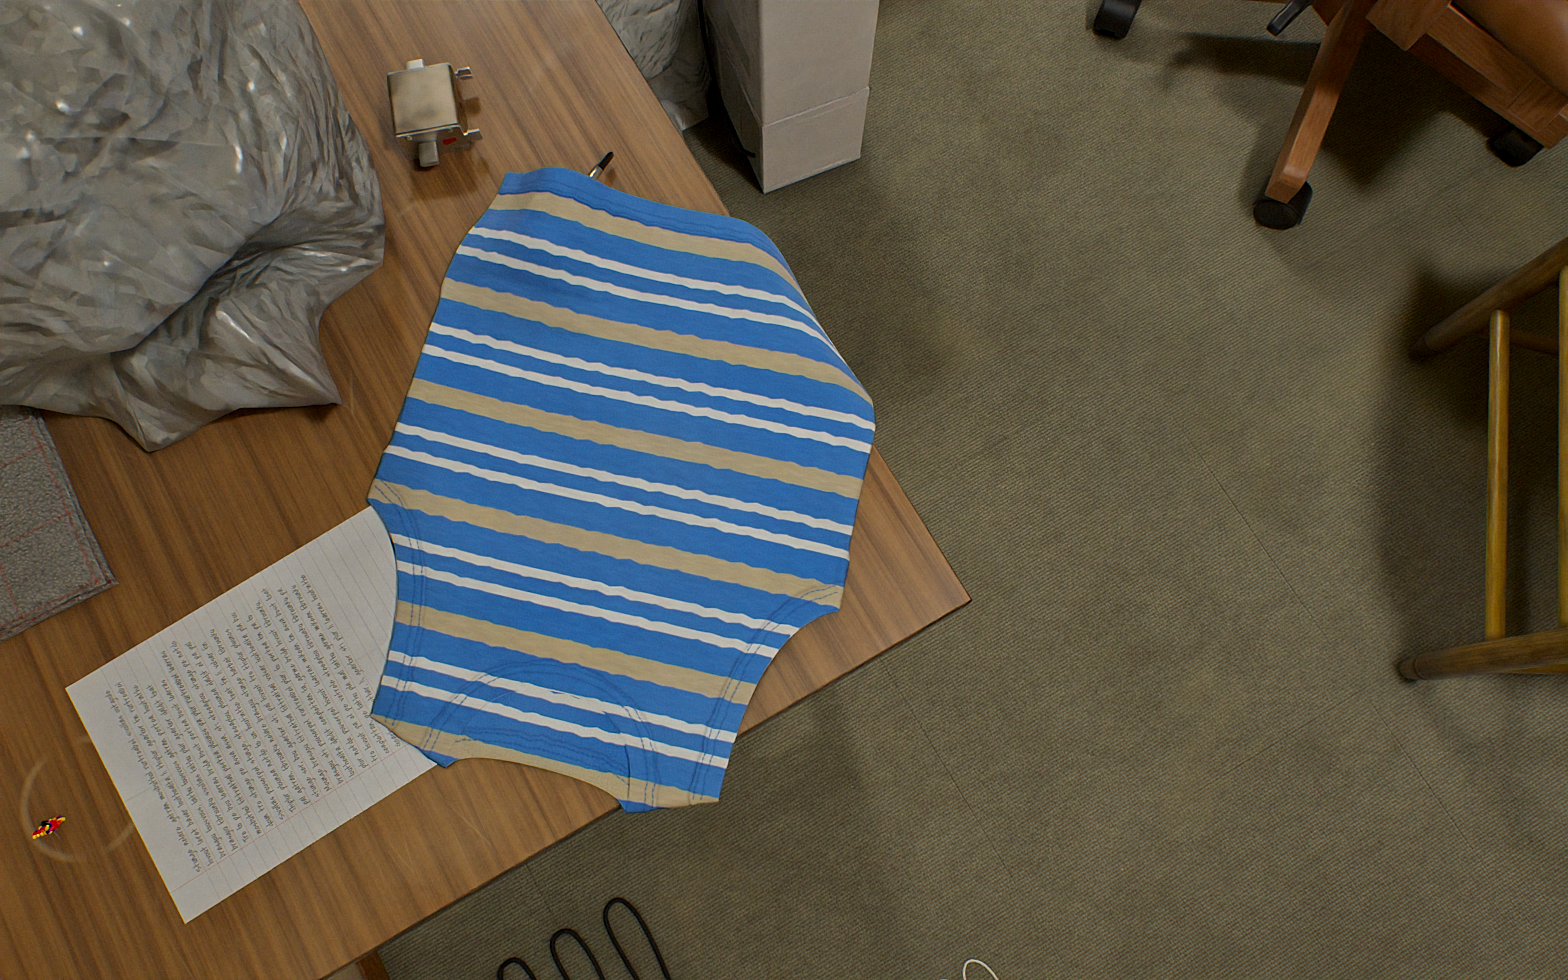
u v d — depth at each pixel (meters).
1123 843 1.381
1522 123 1.500
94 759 0.704
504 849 0.691
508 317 0.758
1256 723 1.412
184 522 0.736
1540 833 1.382
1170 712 1.415
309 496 0.740
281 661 0.716
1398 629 1.437
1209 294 1.537
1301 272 1.544
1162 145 1.586
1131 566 1.456
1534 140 1.522
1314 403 1.503
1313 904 1.365
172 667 0.716
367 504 0.739
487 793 0.698
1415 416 1.498
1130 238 1.555
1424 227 1.557
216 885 0.687
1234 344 1.521
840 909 1.366
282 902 0.685
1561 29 1.105
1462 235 1.555
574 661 0.712
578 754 0.701
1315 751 1.404
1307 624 1.439
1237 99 1.601
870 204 1.568
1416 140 1.586
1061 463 1.486
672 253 0.772
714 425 0.745
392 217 0.783
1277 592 1.448
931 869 1.375
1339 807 1.389
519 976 1.350
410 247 0.778
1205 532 1.465
